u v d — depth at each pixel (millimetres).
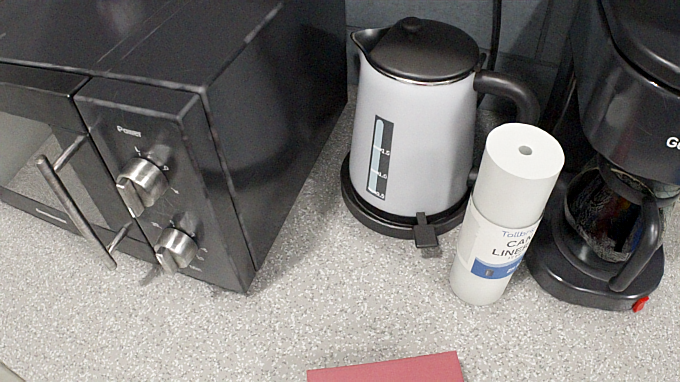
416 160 487
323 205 599
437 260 540
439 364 387
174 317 488
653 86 299
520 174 347
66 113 350
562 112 521
